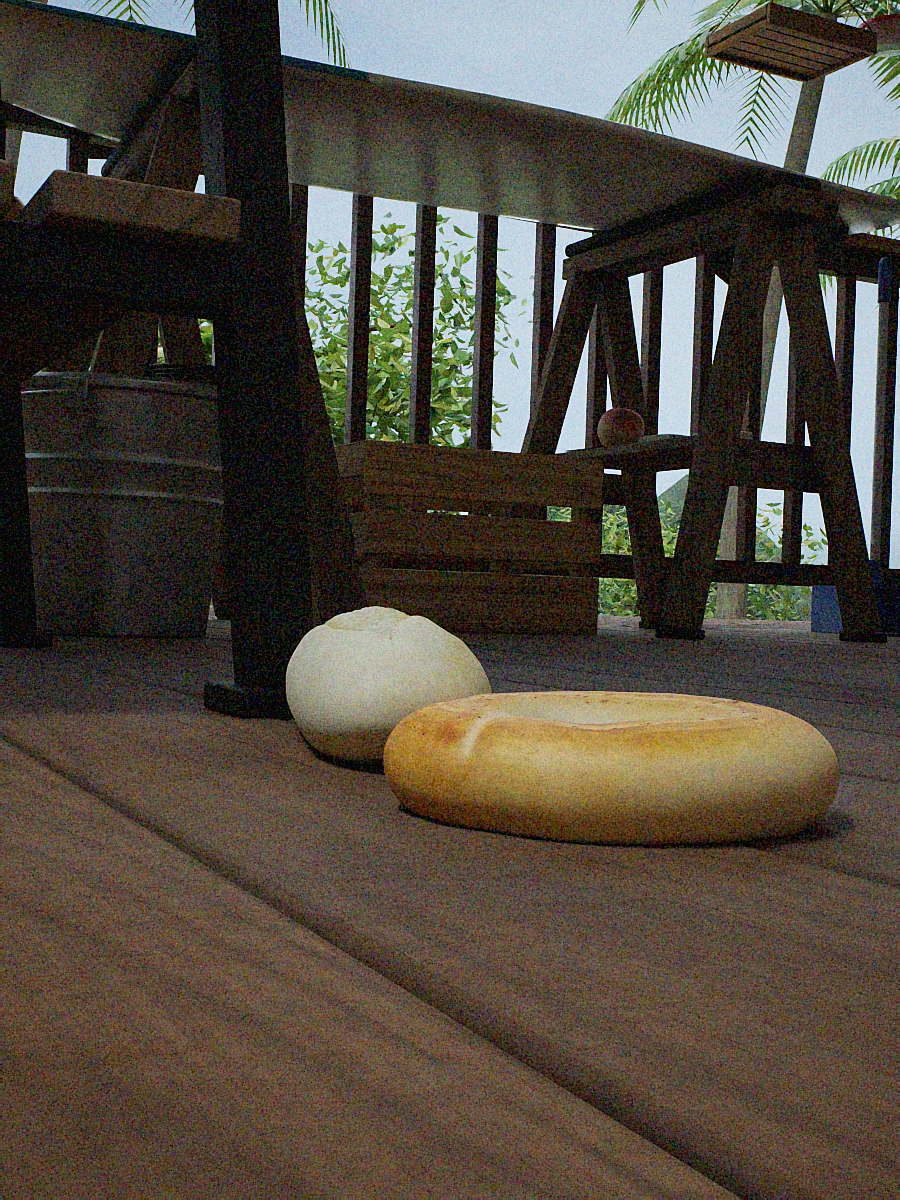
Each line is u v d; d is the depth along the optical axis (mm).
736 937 226
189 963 200
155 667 912
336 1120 143
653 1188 129
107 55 1794
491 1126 143
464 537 2031
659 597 2712
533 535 2086
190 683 773
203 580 1464
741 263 2136
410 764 330
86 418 1364
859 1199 128
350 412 2602
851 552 2234
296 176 2239
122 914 228
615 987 195
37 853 277
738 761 310
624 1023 178
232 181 579
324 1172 130
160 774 398
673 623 2051
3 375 954
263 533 589
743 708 360
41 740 473
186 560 1431
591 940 221
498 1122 144
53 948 205
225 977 194
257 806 346
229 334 587
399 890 254
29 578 1148
